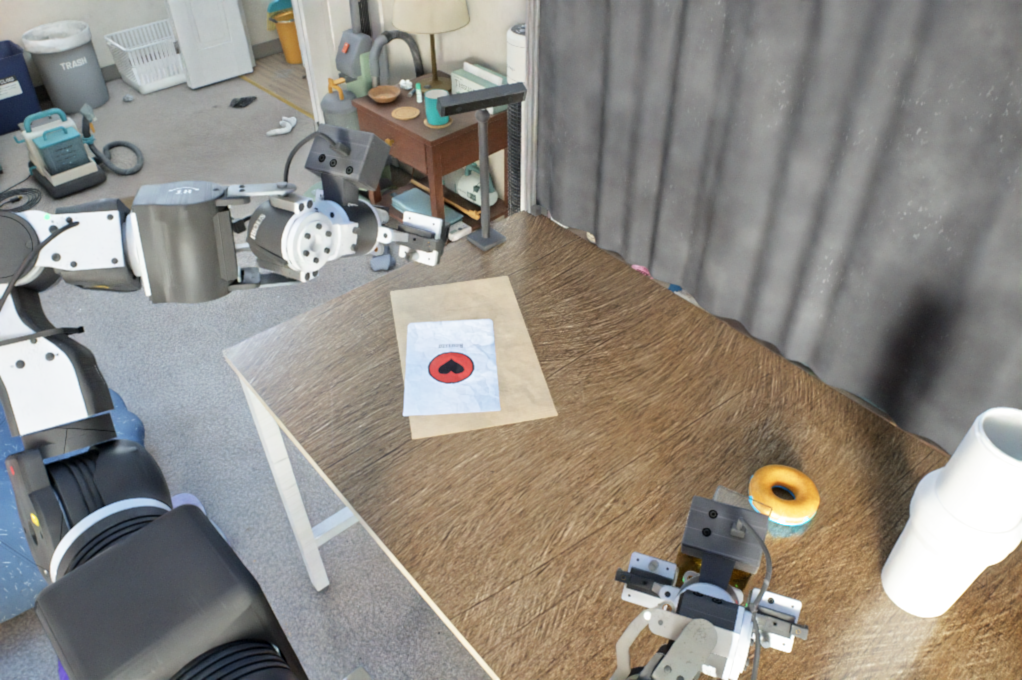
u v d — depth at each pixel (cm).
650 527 101.8
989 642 88.4
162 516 50.9
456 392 121.4
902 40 90.5
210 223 60.0
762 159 115.0
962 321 99.9
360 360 127.6
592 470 109.4
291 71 434.4
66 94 387.0
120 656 43.1
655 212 138.6
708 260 131.7
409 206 278.5
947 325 101.8
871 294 109.4
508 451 112.2
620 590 94.7
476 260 149.8
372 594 180.9
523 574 96.5
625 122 133.6
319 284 276.2
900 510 103.4
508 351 129.0
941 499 81.2
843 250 111.0
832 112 102.2
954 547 80.1
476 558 98.3
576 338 131.7
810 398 120.2
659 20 117.5
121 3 413.5
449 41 275.6
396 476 108.7
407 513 103.8
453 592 94.6
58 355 61.6
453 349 129.3
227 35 411.6
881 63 93.2
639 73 126.1
